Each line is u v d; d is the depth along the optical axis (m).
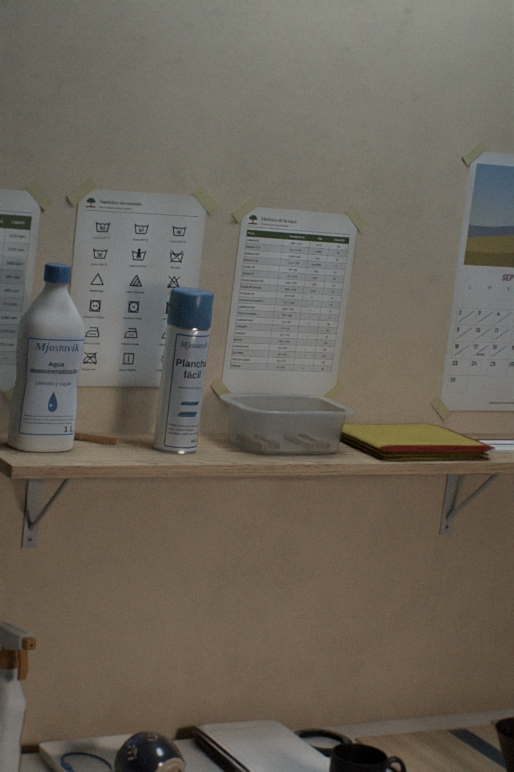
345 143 2.803
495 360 3.031
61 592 2.723
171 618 2.828
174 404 2.598
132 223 2.653
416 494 3.010
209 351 2.762
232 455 2.645
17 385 2.510
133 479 2.743
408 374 2.952
